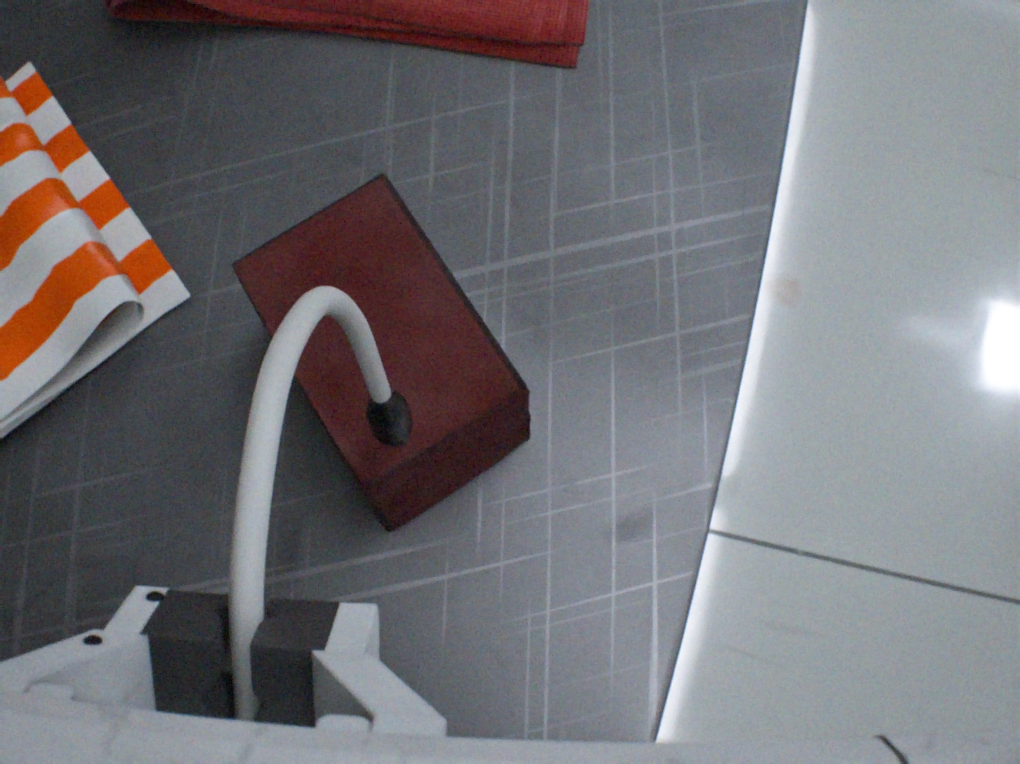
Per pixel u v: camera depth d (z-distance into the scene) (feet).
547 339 1.155
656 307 1.162
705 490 1.099
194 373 1.158
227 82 1.274
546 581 1.076
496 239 1.193
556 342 1.154
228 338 1.169
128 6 1.303
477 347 0.975
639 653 1.050
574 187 1.210
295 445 1.129
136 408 1.148
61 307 1.112
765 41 1.267
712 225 1.190
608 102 1.244
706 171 1.212
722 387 1.132
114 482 1.122
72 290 1.108
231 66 1.282
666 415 1.125
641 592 1.069
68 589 1.087
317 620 0.474
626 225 1.194
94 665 0.421
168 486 1.119
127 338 1.159
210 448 1.131
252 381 1.152
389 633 1.065
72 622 1.076
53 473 1.128
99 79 1.287
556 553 1.085
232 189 1.226
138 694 0.445
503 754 0.328
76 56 1.302
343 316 0.656
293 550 1.094
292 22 1.280
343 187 1.221
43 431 1.143
